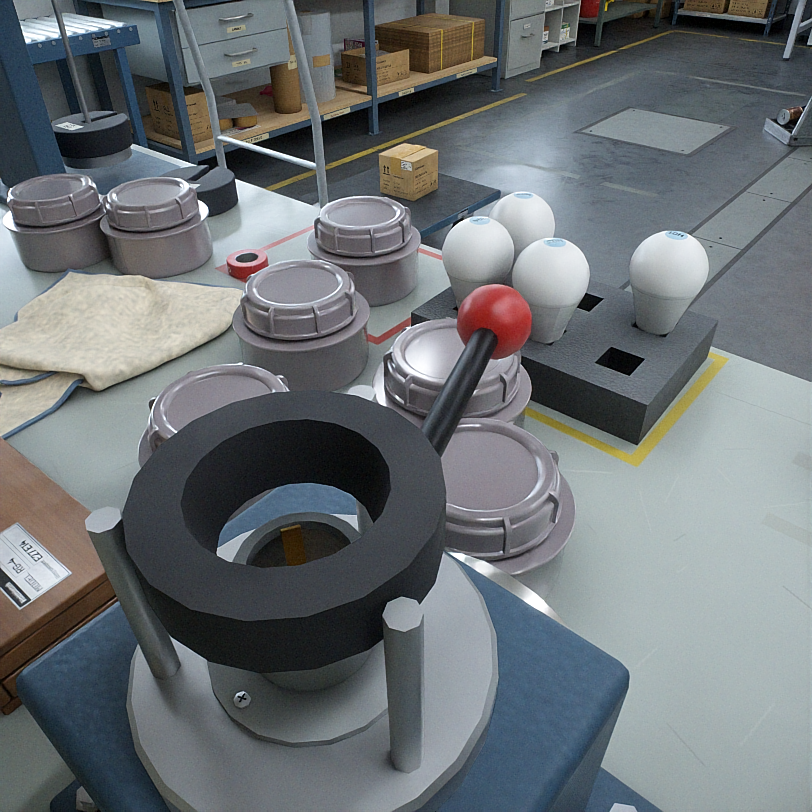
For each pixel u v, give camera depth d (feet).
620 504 1.536
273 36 9.847
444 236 8.841
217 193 2.806
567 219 9.215
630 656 1.240
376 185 8.495
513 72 15.498
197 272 2.448
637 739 1.122
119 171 3.178
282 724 0.629
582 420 1.761
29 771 1.092
